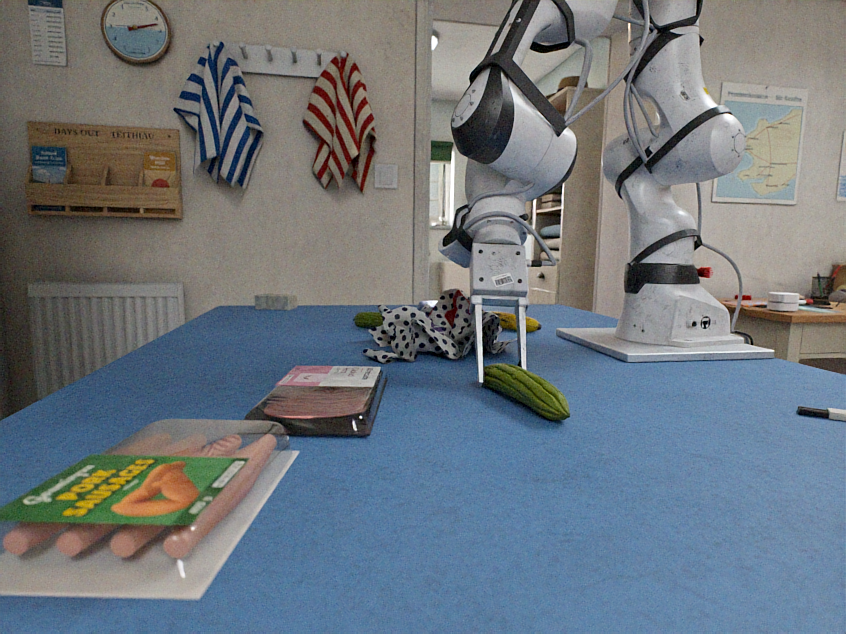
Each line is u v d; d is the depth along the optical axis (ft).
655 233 2.996
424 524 1.093
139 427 1.643
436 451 1.488
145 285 5.756
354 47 6.143
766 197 7.435
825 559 0.991
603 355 2.908
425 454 1.465
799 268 7.720
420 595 0.869
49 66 5.591
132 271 6.017
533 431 1.666
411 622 0.806
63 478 1.040
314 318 4.220
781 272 7.670
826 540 1.057
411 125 6.387
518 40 2.189
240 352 2.825
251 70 5.914
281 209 6.234
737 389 2.225
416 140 6.422
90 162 5.764
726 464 1.431
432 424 1.717
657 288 3.019
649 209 3.031
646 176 3.060
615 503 1.198
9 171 5.652
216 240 6.143
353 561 0.960
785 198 7.496
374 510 1.148
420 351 2.935
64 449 1.458
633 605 0.853
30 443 1.498
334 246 6.409
